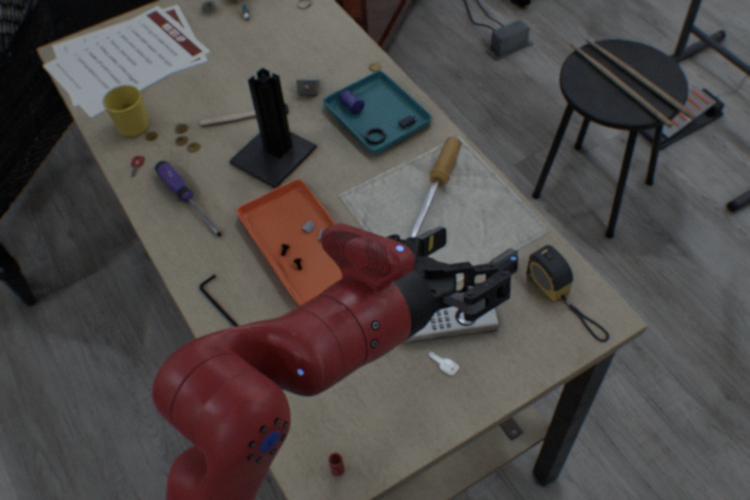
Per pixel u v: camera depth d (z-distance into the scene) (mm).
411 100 1482
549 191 2313
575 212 2265
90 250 2241
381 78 1534
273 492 1818
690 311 2063
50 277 2191
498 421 1130
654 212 2256
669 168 2350
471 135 2453
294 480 1083
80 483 1842
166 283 1281
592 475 1817
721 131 2431
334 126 1473
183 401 542
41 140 2014
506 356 1184
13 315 2121
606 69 1956
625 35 2705
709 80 2565
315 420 1134
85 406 1958
